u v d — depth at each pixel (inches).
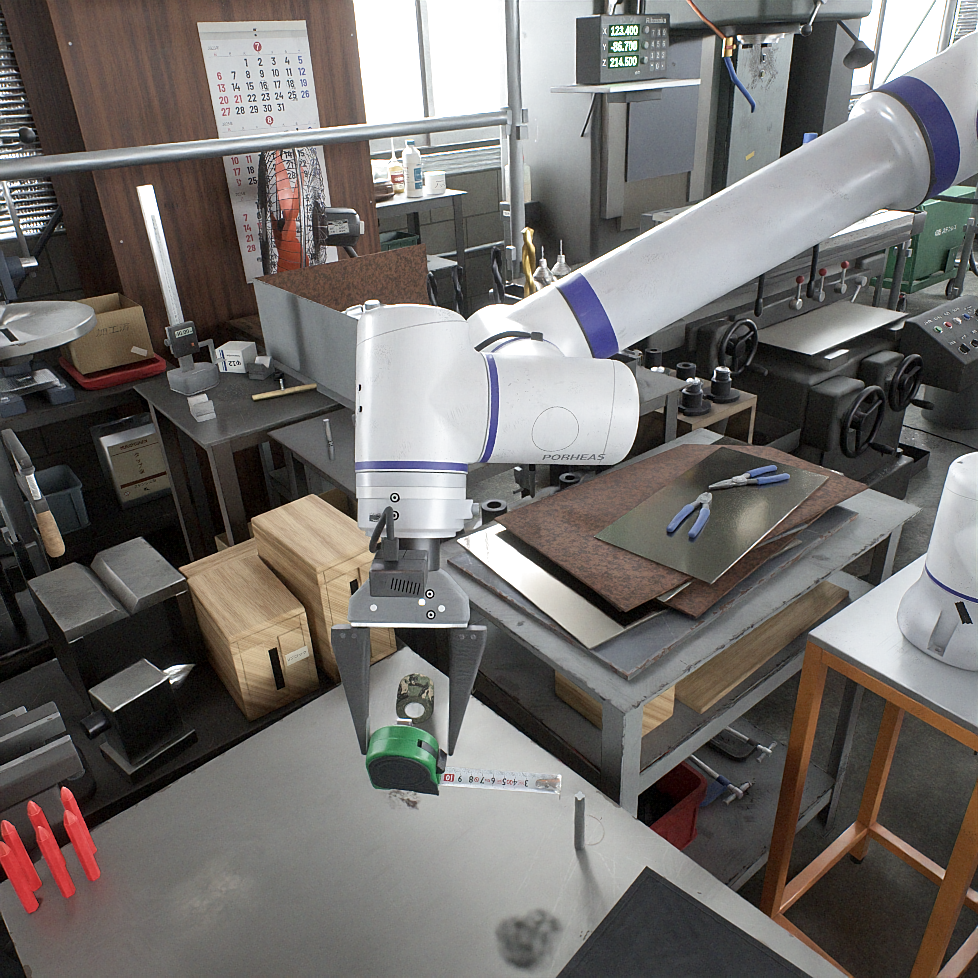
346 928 35.03
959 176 32.37
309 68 102.34
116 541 95.47
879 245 127.06
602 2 109.11
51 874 38.09
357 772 42.71
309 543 52.88
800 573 52.59
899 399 106.54
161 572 53.98
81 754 49.30
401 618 27.30
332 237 97.36
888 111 31.39
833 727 87.08
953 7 155.26
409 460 26.23
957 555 45.50
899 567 112.65
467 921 35.06
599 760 48.95
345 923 35.24
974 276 244.07
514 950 33.83
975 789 44.42
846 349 108.94
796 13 92.48
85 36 86.66
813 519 56.92
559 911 35.27
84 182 95.53
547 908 35.42
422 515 26.40
